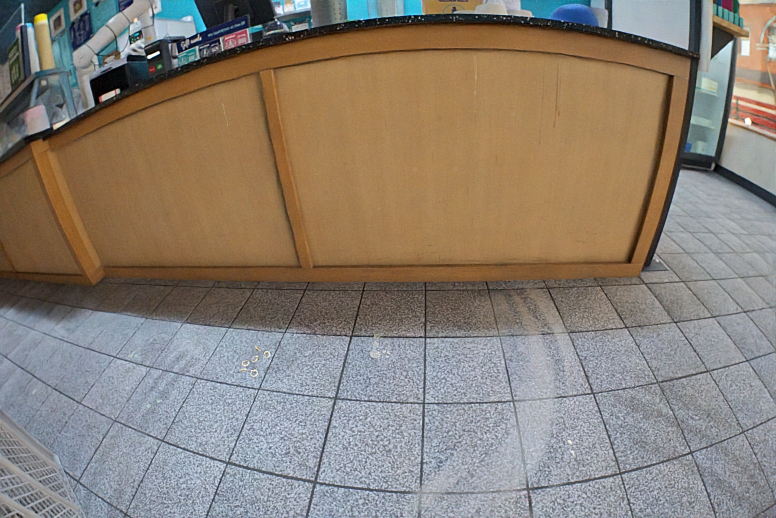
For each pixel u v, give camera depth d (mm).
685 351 612
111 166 906
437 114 749
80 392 637
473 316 862
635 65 569
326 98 752
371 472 514
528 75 661
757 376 458
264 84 721
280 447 563
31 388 609
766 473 261
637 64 566
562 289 915
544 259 947
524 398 617
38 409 550
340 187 890
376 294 987
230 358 784
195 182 920
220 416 624
